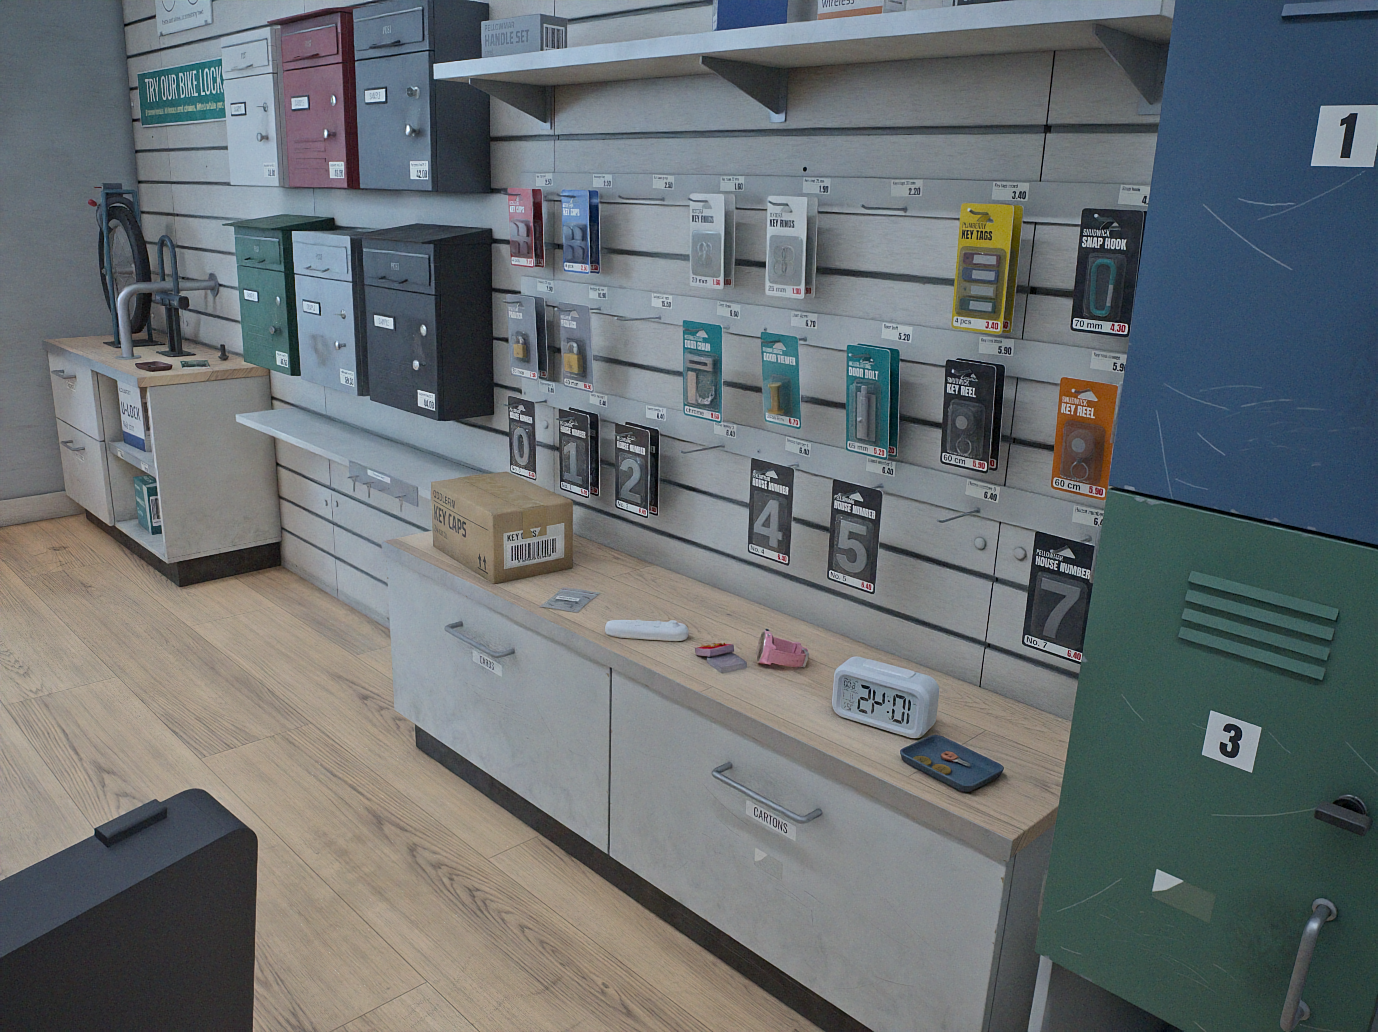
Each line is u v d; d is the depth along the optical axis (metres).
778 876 1.470
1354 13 0.703
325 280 2.478
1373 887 0.794
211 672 2.566
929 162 1.466
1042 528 1.440
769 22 1.527
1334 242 0.739
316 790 2.082
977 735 1.416
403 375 2.298
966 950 1.260
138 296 3.277
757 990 1.595
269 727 2.317
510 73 1.804
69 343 3.420
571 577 1.946
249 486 3.153
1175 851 0.905
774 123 1.644
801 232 1.566
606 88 1.895
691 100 1.757
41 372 3.554
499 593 1.857
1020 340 1.414
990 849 1.202
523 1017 1.525
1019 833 1.195
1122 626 0.904
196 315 3.447
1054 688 1.474
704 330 1.740
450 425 2.460
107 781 2.080
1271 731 0.830
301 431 2.744
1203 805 0.880
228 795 2.052
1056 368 1.385
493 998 1.559
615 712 1.669
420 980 1.589
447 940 1.678
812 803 1.399
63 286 3.540
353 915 1.727
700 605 1.835
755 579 1.850
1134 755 0.917
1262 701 0.831
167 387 2.923
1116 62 1.160
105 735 2.253
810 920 1.441
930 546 1.580
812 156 1.604
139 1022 0.907
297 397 3.012
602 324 2.017
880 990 1.371
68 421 3.460
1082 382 1.299
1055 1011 1.075
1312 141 0.737
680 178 1.801
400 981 1.585
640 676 1.599
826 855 1.397
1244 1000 0.883
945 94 1.430
